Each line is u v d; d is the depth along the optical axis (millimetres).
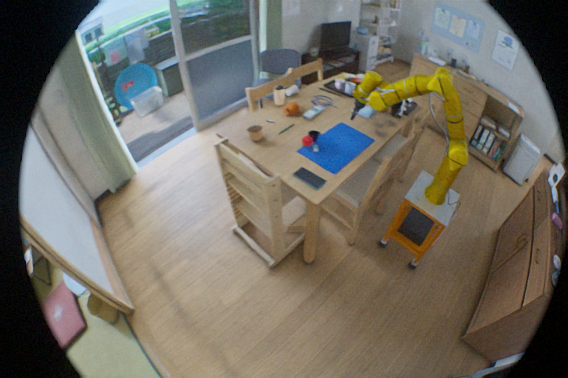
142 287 1589
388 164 1172
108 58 2452
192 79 2355
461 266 1686
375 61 4161
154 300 1535
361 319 1494
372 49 3736
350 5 3239
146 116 3202
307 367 1296
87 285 1015
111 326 1334
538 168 2584
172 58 3432
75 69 1167
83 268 1025
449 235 1885
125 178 2267
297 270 1738
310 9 2789
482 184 2289
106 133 1795
